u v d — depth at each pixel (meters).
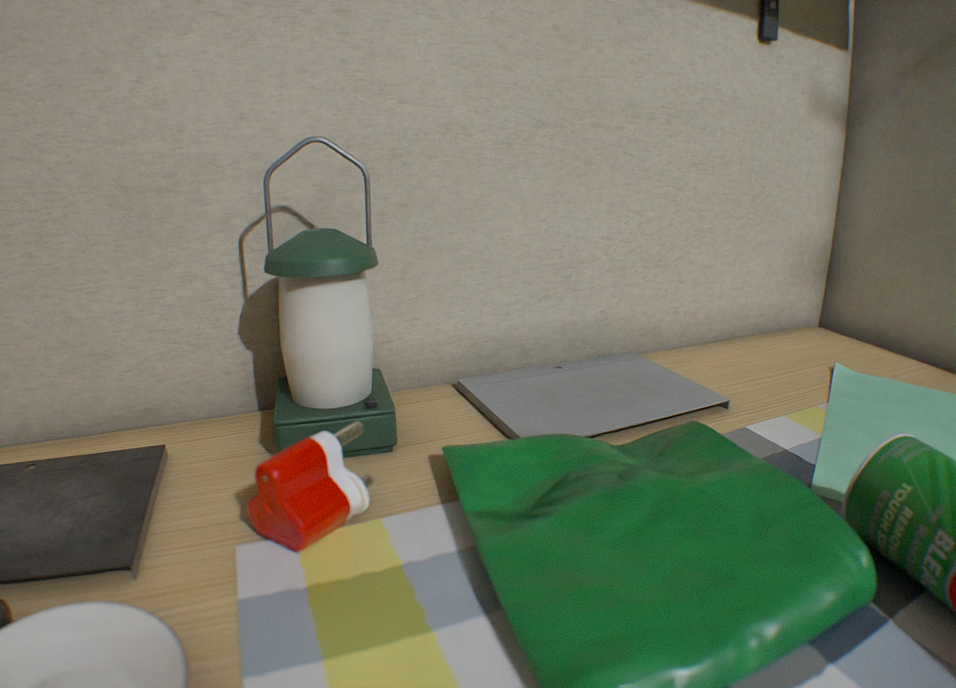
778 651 0.209
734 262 0.634
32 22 0.298
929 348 0.595
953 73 0.507
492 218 0.492
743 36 0.542
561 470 0.339
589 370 0.529
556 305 0.549
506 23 0.440
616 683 0.192
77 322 0.376
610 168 0.526
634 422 0.422
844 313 0.705
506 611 0.233
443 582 0.267
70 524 0.275
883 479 0.256
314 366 0.366
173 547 0.281
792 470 0.366
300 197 0.420
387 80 0.418
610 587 0.240
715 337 0.658
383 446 0.388
